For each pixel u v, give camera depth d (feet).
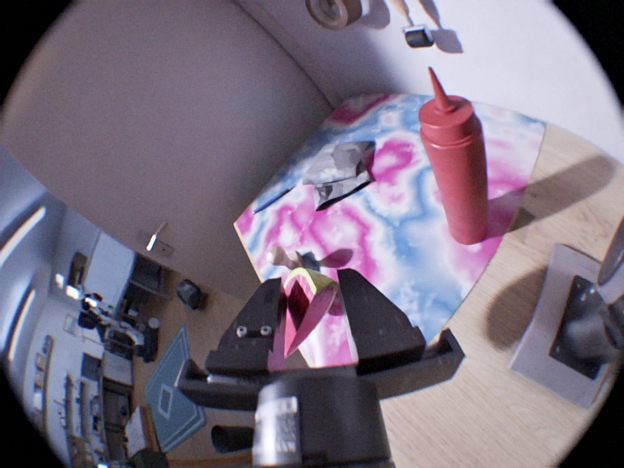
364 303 0.428
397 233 0.982
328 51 1.640
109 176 1.608
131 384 9.239
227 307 6.408
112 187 1.673
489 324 0.564
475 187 0.488
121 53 1.060
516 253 0.595
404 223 0.982
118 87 1.251
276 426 0.193
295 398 0.221
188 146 1.975
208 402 0.299
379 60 1.370
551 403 0.238
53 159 1.071
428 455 0.428
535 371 0.342
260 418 0.220
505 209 0.684
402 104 1.422
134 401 8.359
